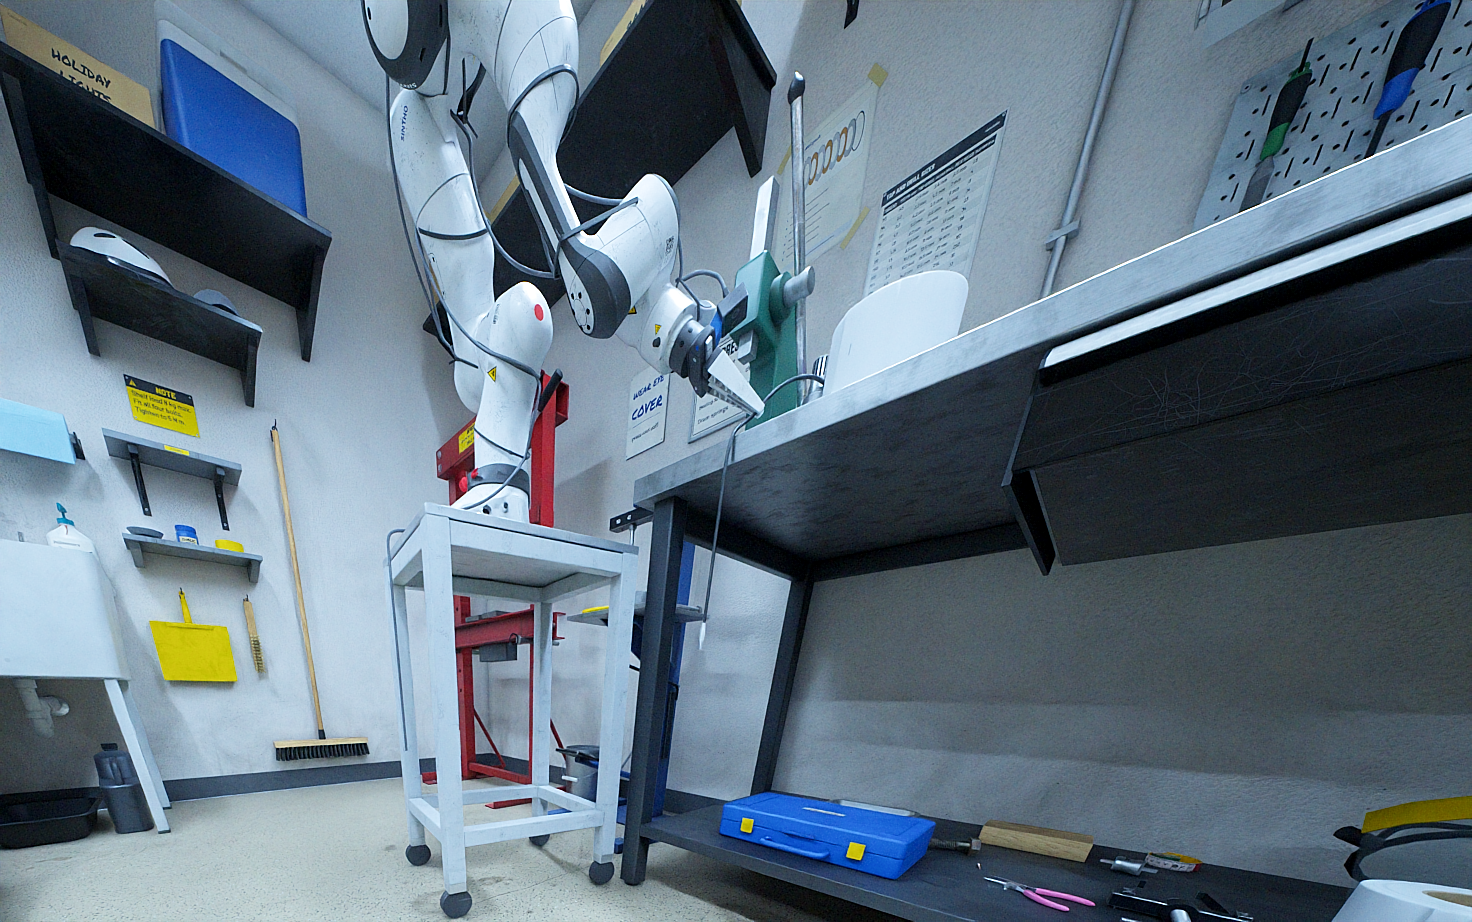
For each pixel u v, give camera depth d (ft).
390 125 2.124
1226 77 2.264
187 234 4.748
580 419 5.969
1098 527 2.226
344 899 3.456
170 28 3.854
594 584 3.202
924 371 1.726
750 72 3.547
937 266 3.214
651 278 2.150
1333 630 2.371
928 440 2.093
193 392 5.350
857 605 4.036
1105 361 1.438
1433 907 1.440
